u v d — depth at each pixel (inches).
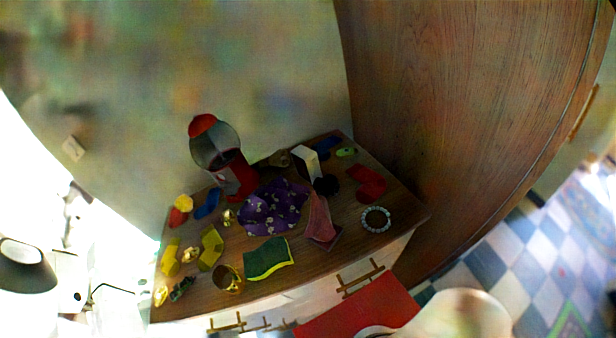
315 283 15.63
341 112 25.17
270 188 16.67
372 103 18.73
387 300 15.59
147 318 43.28
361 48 14.87
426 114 12.01
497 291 24.41
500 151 6.88
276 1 12.69
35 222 23.69
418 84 11.16
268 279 13.46
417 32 8.25
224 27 13.19
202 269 15.04
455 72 7.56
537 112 3.72
